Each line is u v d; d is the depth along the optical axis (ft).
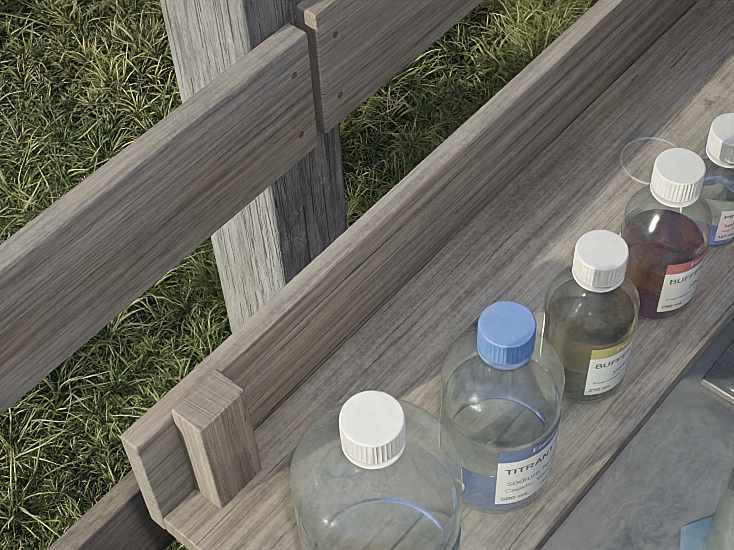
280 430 2.838
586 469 2.746
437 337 2.976
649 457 3.754
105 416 7.204
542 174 3.278
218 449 2.564
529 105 3.119
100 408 7.195
